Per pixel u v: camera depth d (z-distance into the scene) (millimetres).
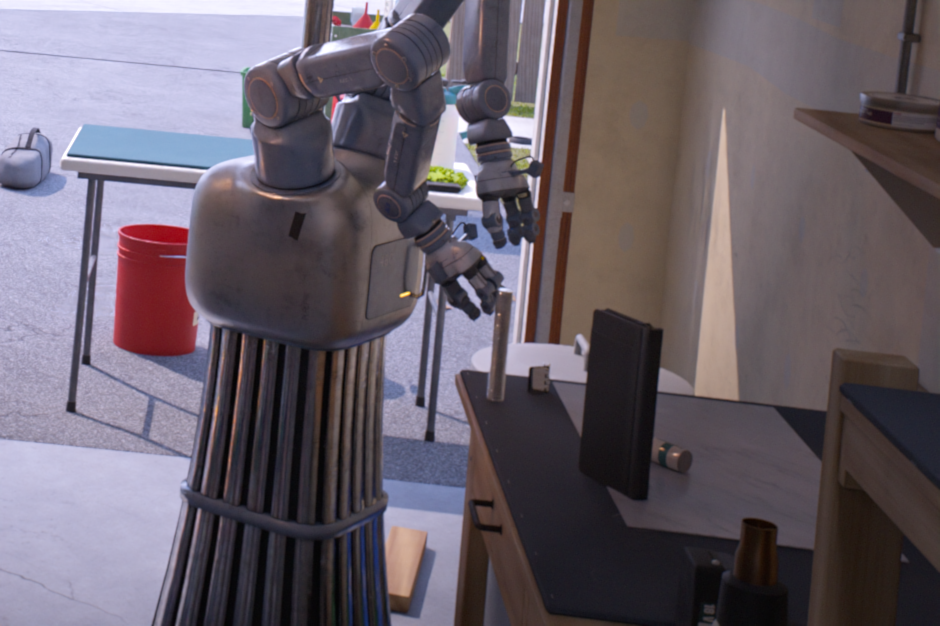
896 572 1883
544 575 2597
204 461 3672
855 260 3738
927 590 2704
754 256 4421
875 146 2995
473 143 3488
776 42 4388
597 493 2939
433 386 6002
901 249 3500
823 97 4013
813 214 4016
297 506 3567
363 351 3628
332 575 3577
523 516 2808
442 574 4976
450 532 5272
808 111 3341
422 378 6357
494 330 3342
